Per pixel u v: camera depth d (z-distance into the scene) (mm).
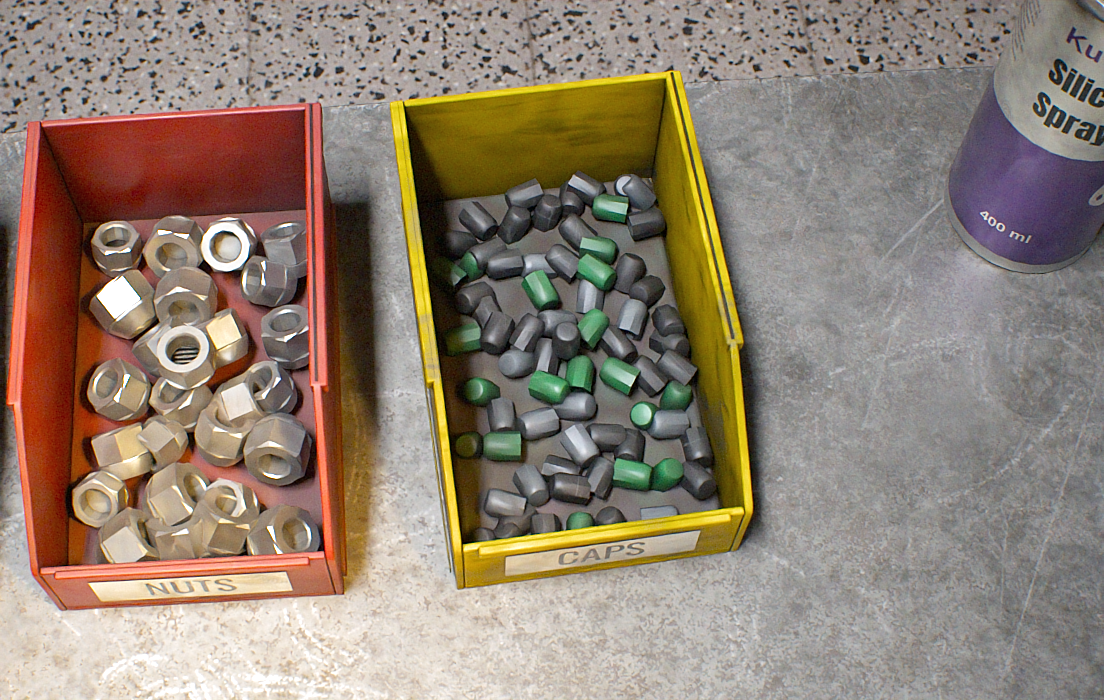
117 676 577
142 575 551
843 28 1756
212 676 578
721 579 599
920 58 1741
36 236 577
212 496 580
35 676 576
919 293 654
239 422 600
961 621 593
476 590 595
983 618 594
